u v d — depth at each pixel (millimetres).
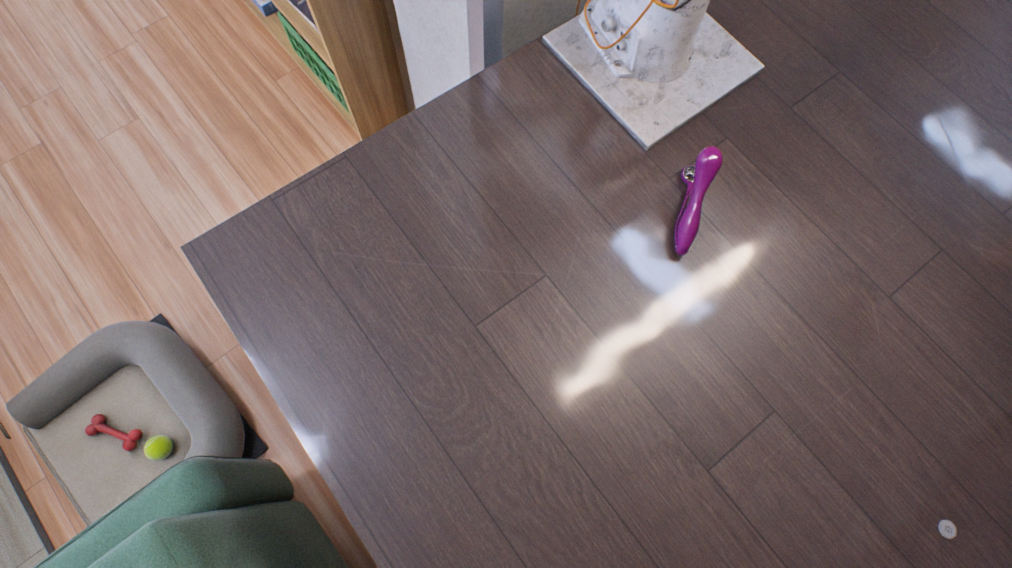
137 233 1771
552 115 958
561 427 781
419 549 721
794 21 1051
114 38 2025
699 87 972
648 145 928
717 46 1005
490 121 949
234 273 839
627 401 797
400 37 1437
